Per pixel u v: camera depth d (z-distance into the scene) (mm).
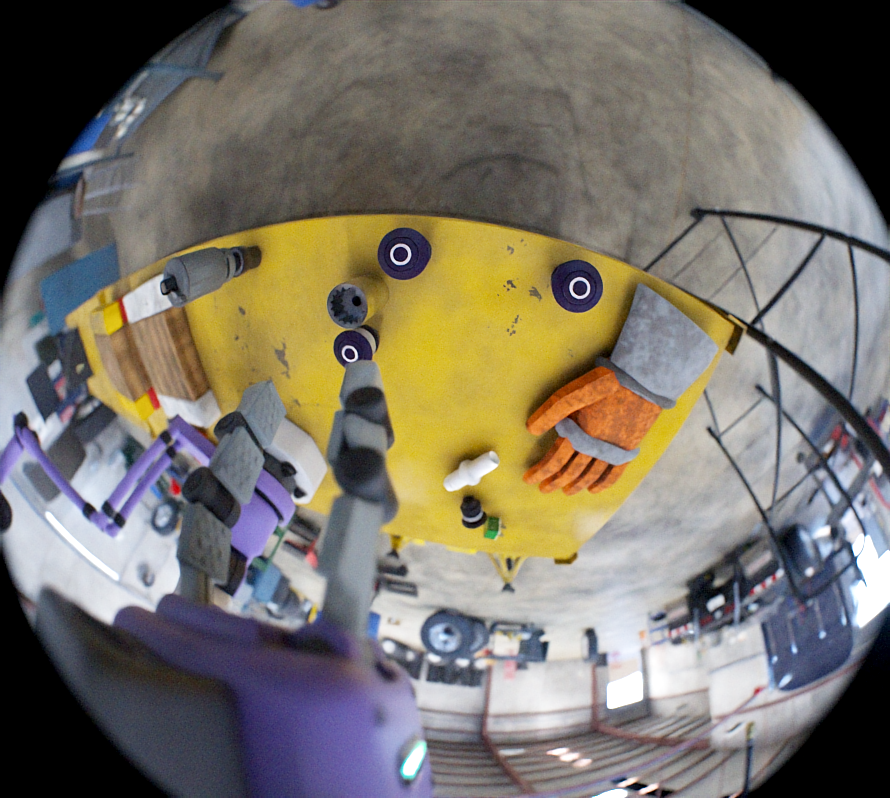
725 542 2164
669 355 177
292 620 8454
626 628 5651
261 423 81
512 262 182
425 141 663
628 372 198
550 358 227
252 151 603
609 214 747
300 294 214
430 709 11625
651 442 266
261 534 251
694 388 214
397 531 458
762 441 1201
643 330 174
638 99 352
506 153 671
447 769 5787
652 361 185
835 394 107
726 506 1703
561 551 440
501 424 279
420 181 778
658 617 3982
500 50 328
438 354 240
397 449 323
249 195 765
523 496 348
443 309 214
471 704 12192
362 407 73
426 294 207
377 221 171
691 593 2868
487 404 267
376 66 394
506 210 823
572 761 5599
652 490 1645
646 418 220
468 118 585
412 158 714
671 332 165
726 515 1793
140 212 596
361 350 200
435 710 11599
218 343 257
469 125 606
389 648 10640
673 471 1506
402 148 685
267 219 863
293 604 5863
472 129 617
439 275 196
